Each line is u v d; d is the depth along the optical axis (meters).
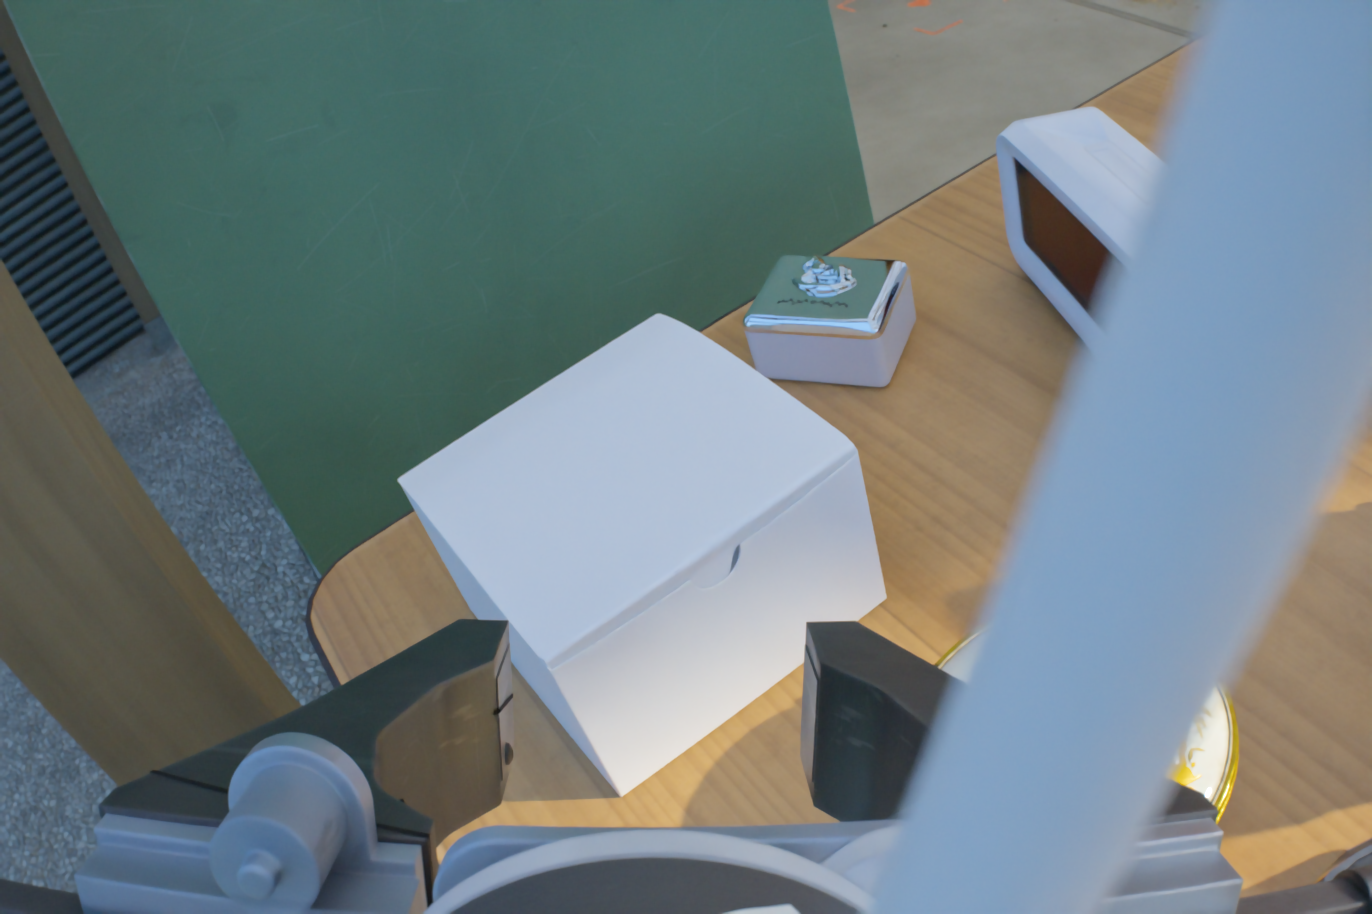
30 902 0.110
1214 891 0.112
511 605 0.301
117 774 0.495
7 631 0.433
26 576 0.429
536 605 0.298
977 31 2.371
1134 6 2.316
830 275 0.434
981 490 0.378
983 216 0.495
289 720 0.150
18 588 0.428
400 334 0.655
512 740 0.197
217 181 0.553
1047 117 0.412
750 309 0.434
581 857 0.091
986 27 2.378
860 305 0.418
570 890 0.086
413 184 0.616
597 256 0.704
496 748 0.180
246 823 0.103
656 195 0.707
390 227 0.621
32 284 2.151
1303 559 0.318
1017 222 0.441
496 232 0.659
